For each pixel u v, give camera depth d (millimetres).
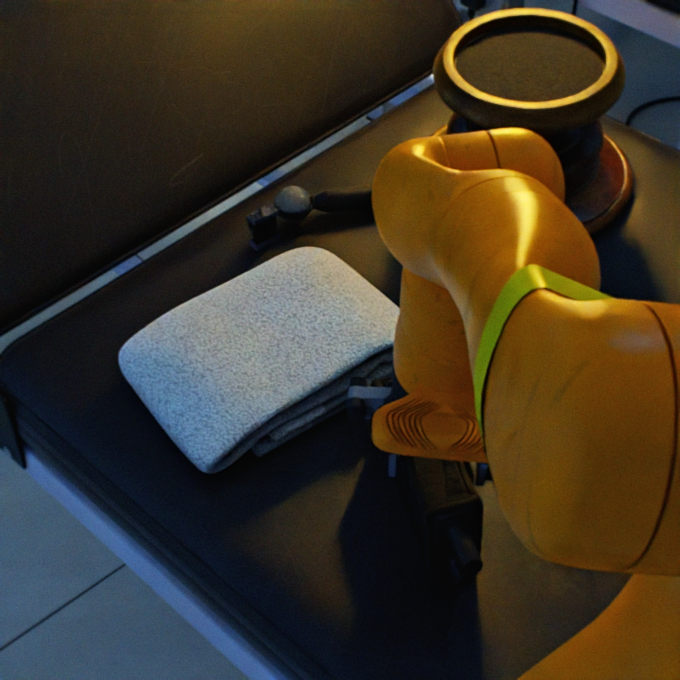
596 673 516
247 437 1093
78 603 1636
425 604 995
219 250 1295
